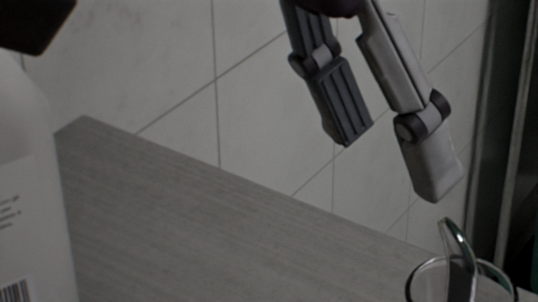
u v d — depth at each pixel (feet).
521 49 5.451
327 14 1.005
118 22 2.535
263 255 1.884
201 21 2.839
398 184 4.510
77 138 2.137
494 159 5.644
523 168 6.223
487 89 5.167
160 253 1.868
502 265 5.493
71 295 1.650
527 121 5.980
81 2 2.397
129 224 1.927
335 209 4.010
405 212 4.695
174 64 2.792
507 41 5.206
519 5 5.194
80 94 2.495
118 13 2.524
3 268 1.512
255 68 3.164
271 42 3.199
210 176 2.065
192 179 2.053
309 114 3.571
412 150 1.162
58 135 2.141
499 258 5.458
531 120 6.047
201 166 2.090
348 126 1.304
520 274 5.817
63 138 2.134
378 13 1.054
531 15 4.676
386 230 4.557
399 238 4.732
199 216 1.961
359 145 4.020
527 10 5.333
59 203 1.559
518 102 4.933
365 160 4.116
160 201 1.989
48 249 1.552
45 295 1.588
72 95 2.471
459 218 5.426
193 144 2.995
